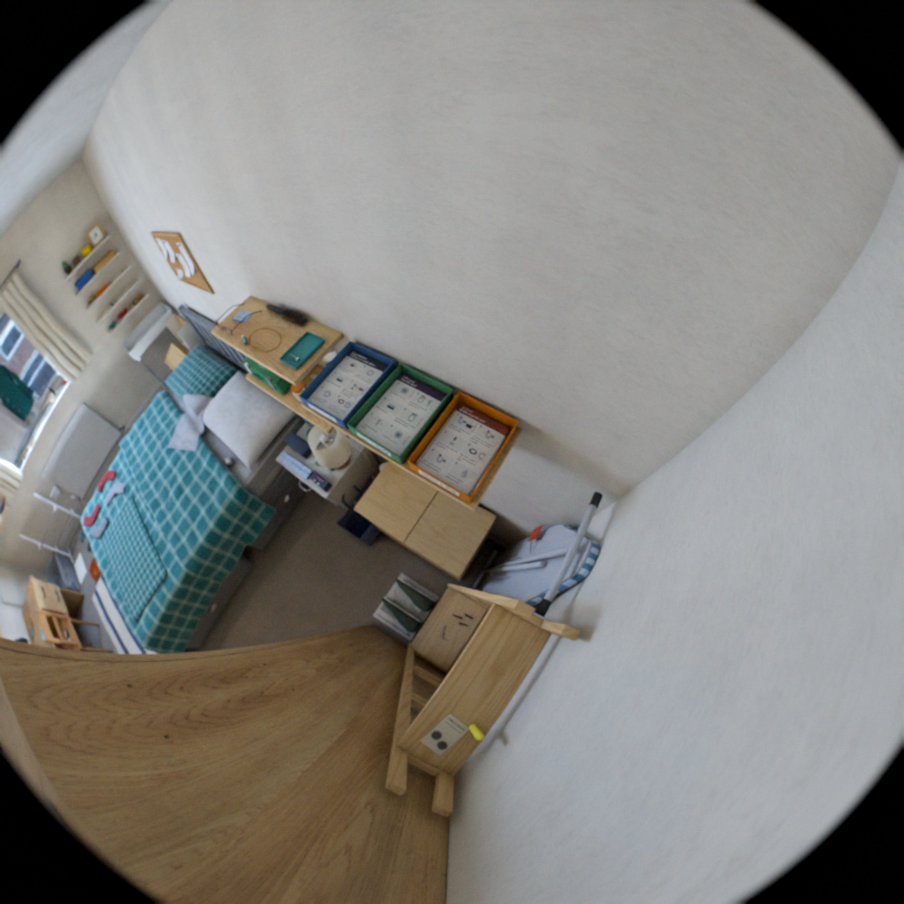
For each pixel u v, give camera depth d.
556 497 1.064
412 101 0.284
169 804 0.110
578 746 0.299
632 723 0.248
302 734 0.458
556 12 0.106
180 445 1.734
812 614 0.121
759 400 0.331
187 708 0.305
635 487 0.753
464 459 0.802
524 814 0.251
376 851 0.220
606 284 0.404
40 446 1.430
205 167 0.535
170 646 1.349
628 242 0.332
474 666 0.630
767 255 0.217
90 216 1.063
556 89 0.205
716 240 0.253
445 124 0.304
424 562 2.007
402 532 1.502
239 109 0.342
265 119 0.364
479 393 0.828
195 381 1.859
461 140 0.319
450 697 0.598
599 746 0.264
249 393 1.786
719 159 0.173
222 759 0.256
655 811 0.117
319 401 0.882
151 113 0.333
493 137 0.298
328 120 0.347
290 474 1.968
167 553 1.454
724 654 0.196
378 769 0.471
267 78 0.268
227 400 1.765
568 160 0.282
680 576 0.357
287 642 0.854
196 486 1.619
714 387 0.412
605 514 0.899
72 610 1.543
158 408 1.888
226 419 1.710
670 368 0.445
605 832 0.134
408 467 0.808
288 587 1.926
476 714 0.578
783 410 0.266
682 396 0.469
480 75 0.221
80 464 1.924
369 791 0.380
